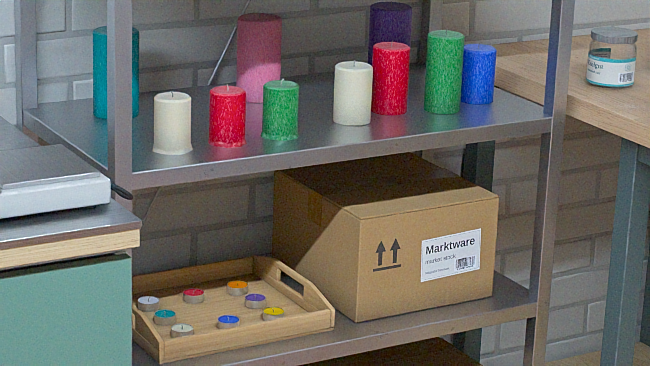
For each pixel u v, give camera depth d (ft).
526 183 11.751
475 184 10.195
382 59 9.572
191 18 10.031
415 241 9.773
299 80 10.367
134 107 9.414
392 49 9.555
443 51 9.617
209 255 10.588
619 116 9.638
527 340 10.282
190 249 10.508
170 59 10.038
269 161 8.869
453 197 9.939
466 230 9.945
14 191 7.458
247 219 10.660
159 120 8.751
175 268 10.493
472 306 10.044
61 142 9.041
